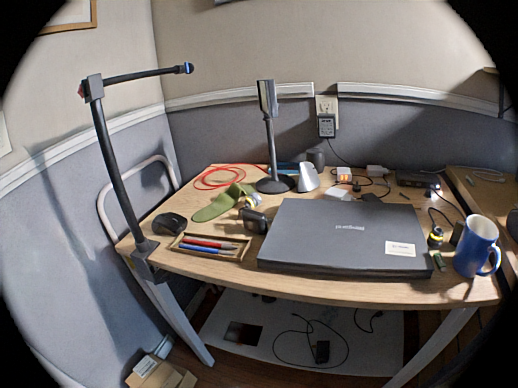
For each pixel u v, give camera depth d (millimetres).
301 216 520
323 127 711
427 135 631
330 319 839
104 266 690
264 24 644
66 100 502
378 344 692
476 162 582
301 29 617
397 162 719
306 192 668
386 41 540
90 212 640
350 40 584
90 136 601
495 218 355
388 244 397
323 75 674
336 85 676
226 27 685
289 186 692
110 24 562
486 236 295
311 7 565
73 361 485
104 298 675
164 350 939
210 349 988
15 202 382
